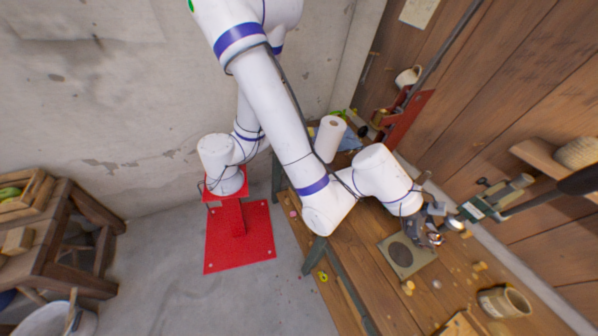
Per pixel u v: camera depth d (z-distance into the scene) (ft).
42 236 2.758
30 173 3.008
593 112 1.576
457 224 1.613
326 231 1.569
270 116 1.405
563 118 1.717
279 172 4.706
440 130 2.670
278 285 4.352
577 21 1.542
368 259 2.301
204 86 3.465
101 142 3.384
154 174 4.335
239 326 3.801
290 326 3.883
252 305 4.052
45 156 3.166
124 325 3.638
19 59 2.327
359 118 4.231
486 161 2.291
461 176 2.573
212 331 3.710
